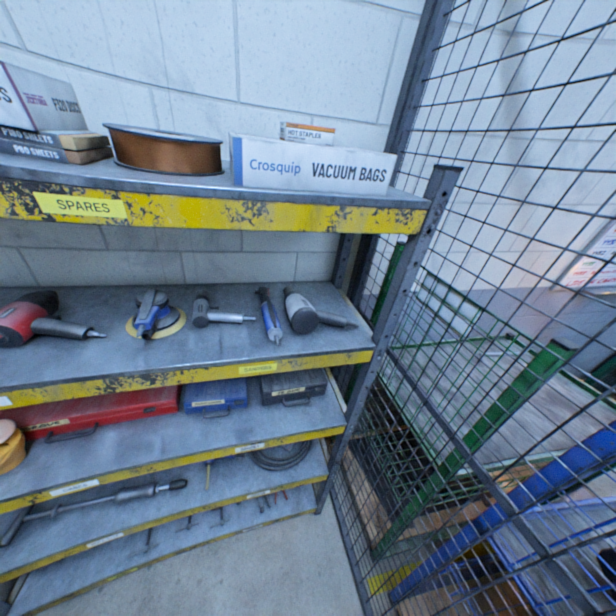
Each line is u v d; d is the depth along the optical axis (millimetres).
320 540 1385
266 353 670
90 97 615
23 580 1164
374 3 645
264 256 931
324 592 1250
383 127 789
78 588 1133
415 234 560
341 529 1340
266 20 613
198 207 425
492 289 1344
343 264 983
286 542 1363
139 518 1000
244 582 1246
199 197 417
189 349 652
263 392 940
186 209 422
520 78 817
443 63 743
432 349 1315
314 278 1038
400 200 504
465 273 1231
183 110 658
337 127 759
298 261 977
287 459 1192
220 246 872
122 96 624
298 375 1019
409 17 674
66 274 810
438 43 659
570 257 1338
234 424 914
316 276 1035
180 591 1213
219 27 601
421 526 1324
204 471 1139
